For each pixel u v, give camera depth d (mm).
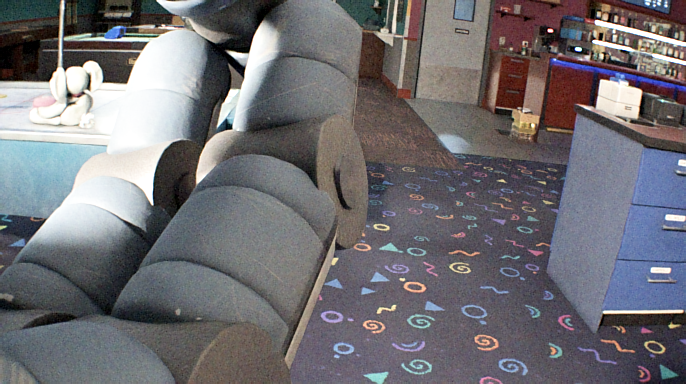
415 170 4621
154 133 76
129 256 64
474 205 3907
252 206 55
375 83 9954
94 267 60
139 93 79
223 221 53
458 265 2923
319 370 1949
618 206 2231
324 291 2518
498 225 3566
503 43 8164
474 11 8167
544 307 2544
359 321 2301
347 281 2635
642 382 1965
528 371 2032
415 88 8529
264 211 55
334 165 66
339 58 73
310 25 73
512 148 5914
